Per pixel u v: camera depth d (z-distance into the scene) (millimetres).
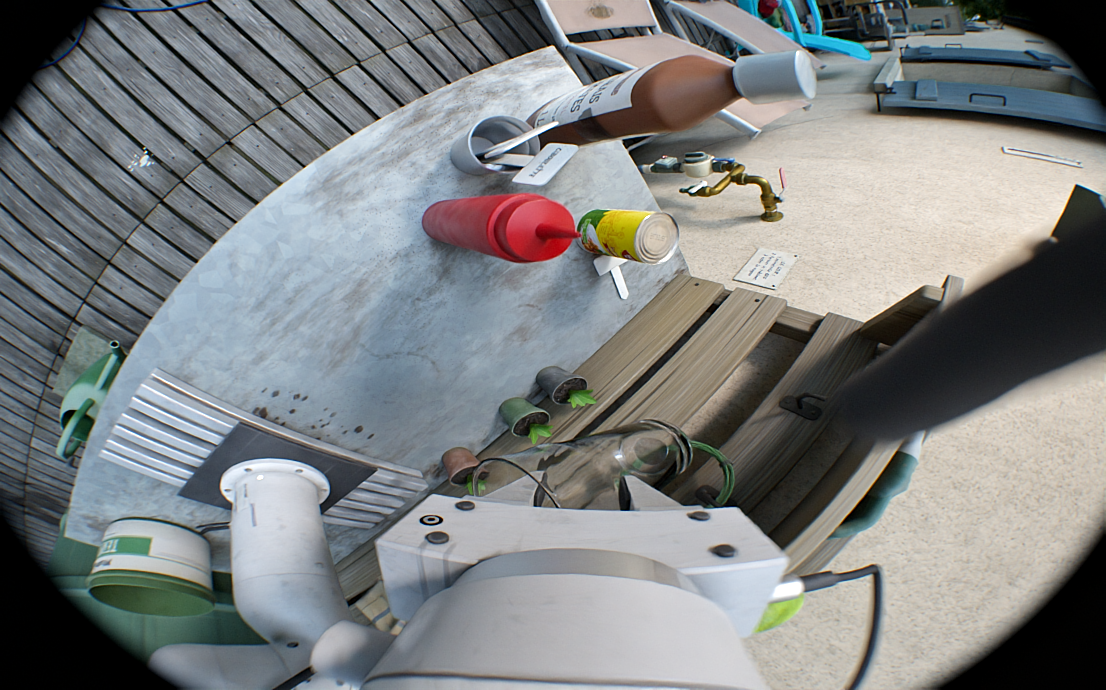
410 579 62
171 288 651
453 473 400
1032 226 268
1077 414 121
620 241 350
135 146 410
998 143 382
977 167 402
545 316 442
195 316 206
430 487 462
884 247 457
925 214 438
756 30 866
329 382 310
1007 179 336
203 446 212
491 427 477
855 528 150
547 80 288
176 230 603
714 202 811
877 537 208
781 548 153
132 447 161
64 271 387
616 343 522
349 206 254
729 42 1100
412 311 335
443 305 352
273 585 127
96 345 497
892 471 163
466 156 249
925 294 210
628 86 187
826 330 357
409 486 384
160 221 560
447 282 344
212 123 527
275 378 273
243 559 140
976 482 177
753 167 850
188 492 198
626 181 415
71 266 401
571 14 669
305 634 100
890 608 133
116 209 452
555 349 479
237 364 244
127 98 313
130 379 174
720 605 54
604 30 992
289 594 126
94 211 404
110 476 159
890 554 184
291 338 270
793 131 908
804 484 304
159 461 179
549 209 179
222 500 225
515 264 381
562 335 474
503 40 842
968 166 420
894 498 229
